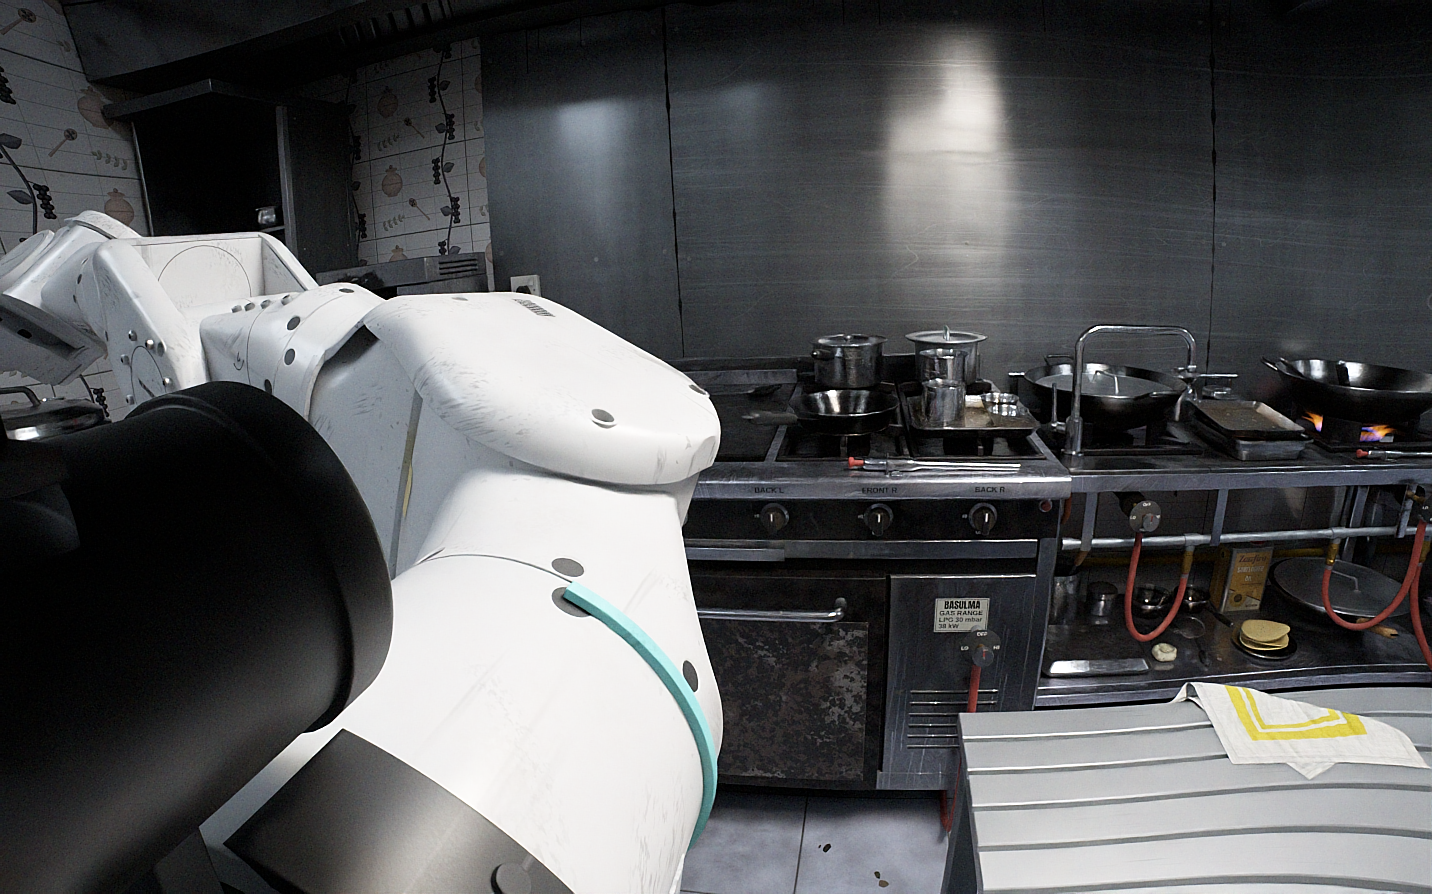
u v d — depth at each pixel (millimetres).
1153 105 1701
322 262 1969
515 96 1981
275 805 76
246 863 70
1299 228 1708
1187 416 1738
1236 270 1780
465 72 1982
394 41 1837
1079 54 1700
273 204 2112
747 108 1895
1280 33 1573
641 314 2110
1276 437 1379
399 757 96
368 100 2051
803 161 1914
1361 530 1370
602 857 108
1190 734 704
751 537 1299
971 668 1309
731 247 2014
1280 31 1571
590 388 223
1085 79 1717
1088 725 755
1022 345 1957
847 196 1923
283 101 1707
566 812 108
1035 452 1243
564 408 203
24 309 447
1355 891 481
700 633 184
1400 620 1687
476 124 2025
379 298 321
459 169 2073
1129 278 1850
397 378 252
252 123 1836
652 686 149
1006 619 1270
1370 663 1482
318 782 82
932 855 1389
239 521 61
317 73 1969
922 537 1248
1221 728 699
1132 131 1734
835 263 1981
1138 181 1770
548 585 153
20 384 1370
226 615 56
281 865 69
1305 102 1609
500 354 223
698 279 2055
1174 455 1489
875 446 1468
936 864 1361
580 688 132
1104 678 1633
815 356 1547
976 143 1824
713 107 1909
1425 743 623
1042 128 1780
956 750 1368
